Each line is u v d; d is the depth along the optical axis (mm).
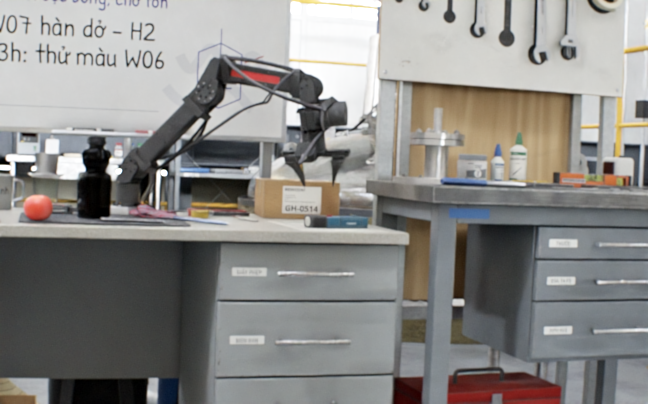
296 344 2153
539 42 2769
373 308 2244
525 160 2729
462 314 2891
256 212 2678
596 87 2859
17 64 2615
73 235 2027
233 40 2777
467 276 2709
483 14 2721
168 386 2971
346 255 2220
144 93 2715
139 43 2704
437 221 2262
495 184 2318
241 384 2168
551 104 2923
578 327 2373
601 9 2852
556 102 2927
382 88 2689
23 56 2618
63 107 2656
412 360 4573
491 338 2552
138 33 2702
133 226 2094
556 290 2351
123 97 2700
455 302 2951
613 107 2893
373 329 2247
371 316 2244
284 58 2820
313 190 2594
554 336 2356
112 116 2694
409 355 4691
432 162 2527
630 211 2398
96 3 2666
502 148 2885
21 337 2552
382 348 2255
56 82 2647
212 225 2228
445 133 2482
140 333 2640
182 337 2638
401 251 2788
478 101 2856
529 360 2364
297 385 2203
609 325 2398
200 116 2454
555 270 2347
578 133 2927
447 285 2270
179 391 2675
